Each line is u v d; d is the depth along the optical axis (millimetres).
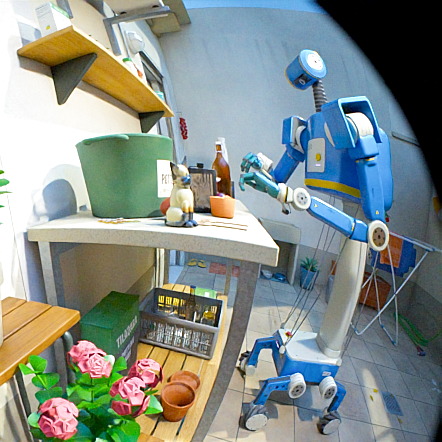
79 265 850
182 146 2099
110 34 716
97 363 277
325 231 1353
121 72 570
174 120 1835
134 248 1224
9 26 385
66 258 786
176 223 413
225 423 857
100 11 640
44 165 629
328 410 542
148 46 1202
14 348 408
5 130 504
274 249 275
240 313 371
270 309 1503
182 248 394
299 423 657
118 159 478
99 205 584
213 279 2157
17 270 637
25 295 680
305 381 632
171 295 1236
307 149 407
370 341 703
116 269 1090
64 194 718
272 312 1462
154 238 421
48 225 595
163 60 1565
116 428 288
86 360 283
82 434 300
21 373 667
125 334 763
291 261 1743
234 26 759
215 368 895
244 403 906
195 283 2138
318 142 312
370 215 202
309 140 364
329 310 561
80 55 464
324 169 333
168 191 521
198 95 1681
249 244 305
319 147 317
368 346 688
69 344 479
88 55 454
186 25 1120
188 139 2081
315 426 588
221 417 893
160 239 415
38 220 657
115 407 259
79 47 416
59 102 600
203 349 1007
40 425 253
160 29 1224
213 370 889
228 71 1244
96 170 529
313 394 732
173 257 2570
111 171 504
